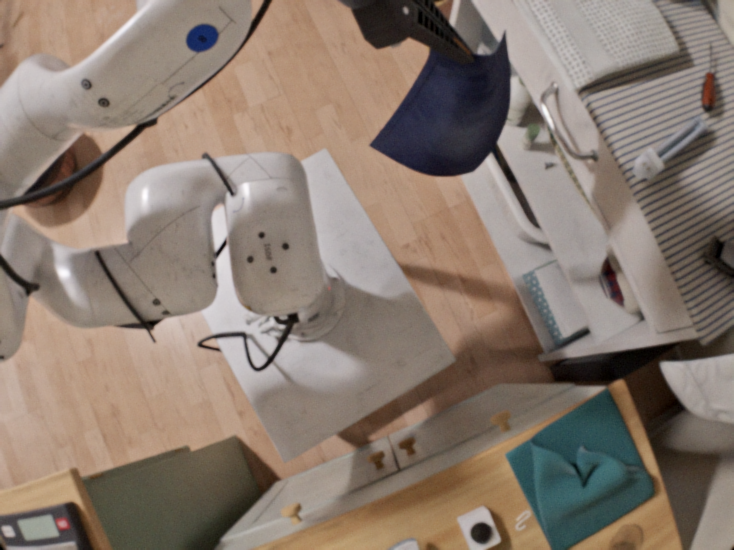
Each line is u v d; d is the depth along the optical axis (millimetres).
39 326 1536
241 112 1662
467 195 1605
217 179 555
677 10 771
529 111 1193
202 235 548
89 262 514
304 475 1325
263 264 535
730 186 708
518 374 1504
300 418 811
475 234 1582
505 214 1462
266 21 1728
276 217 546
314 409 814
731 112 733
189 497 959
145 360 1517
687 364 508
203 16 300
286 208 552
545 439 695
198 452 1123
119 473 959
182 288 527
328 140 1640
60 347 1524
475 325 1532
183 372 1511
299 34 1715
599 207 872
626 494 667
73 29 1746
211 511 1031
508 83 664
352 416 811
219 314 842
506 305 1542
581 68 716
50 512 562
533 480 690
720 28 792
